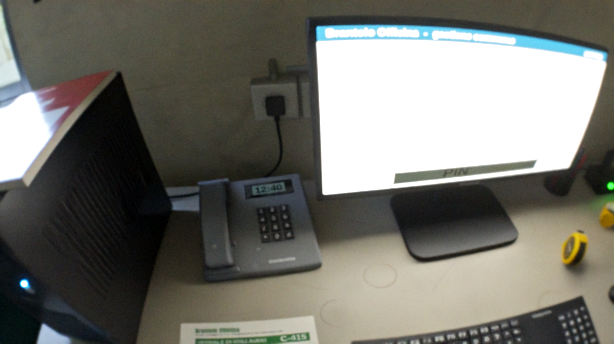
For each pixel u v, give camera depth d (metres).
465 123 0.475
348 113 0.451
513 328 0.411
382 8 0.563
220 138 0.760
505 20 0.560
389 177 0.538
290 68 0.623
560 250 0.535
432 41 0.383
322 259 0.590
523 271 0.514
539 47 0.384
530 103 0.454
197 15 0.559
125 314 0.428
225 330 0.474
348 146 0.489
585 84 0.427
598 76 0.414
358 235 0.631
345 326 0.475
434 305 0.489
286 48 0.620
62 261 0.312
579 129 0.498
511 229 0.586
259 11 0.564
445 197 0.655
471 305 0.477
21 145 0.278
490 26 0.367
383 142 0.489
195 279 0.561
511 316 0.431
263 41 0.607
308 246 0.582
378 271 0.559
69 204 0.346
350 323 0.479
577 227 0.575
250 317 0.496
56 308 0.317
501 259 0.546
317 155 0.497
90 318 0.337
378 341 0.435
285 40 0.608
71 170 0.356
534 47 0.384
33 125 0.318
